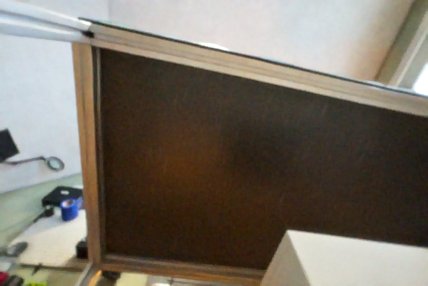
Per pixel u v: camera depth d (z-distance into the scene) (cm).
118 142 56.6
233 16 184.7
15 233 145.3
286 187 64.7
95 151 52.8
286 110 53.9
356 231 74.0
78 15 166.4
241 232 72.7
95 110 48.9
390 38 195.7
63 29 35.2
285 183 64.0
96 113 49.7
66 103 184.8
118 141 56.5
